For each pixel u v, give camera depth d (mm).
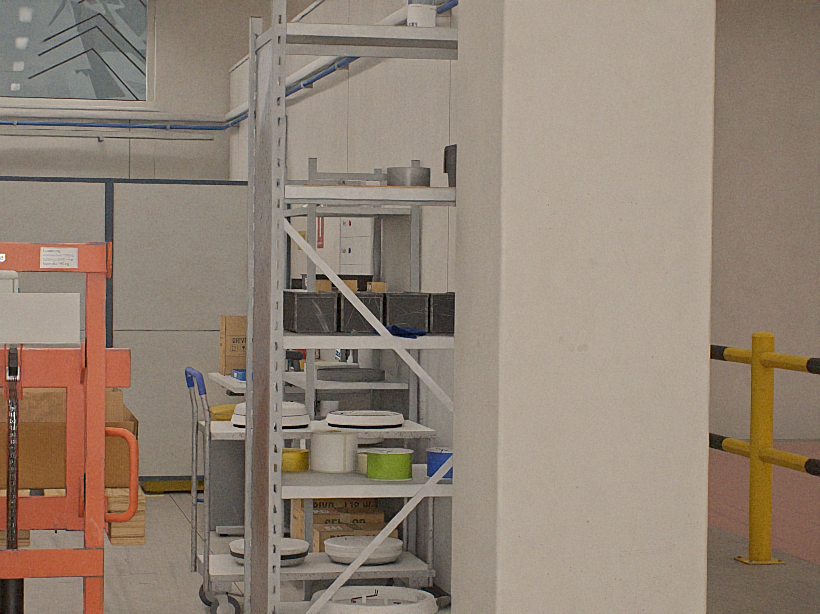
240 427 8131
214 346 12413
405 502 8613
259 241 5050
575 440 4391
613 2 4381
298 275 12168
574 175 4373
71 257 5348
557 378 4378
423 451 8612
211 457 10727
